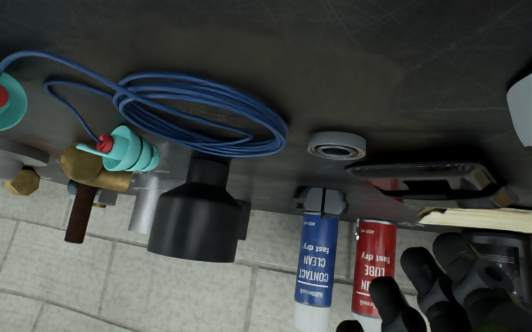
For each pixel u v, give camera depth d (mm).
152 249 241
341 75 109
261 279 705
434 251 124
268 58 105
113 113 187
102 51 117
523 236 451
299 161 234
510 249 445
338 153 179
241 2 82
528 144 91
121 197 875
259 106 132
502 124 126
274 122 144
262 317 682
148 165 220
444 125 136
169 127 185
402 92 115
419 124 139
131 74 129
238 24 91
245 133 171
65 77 145
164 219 243
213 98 121
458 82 102
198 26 94
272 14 85
